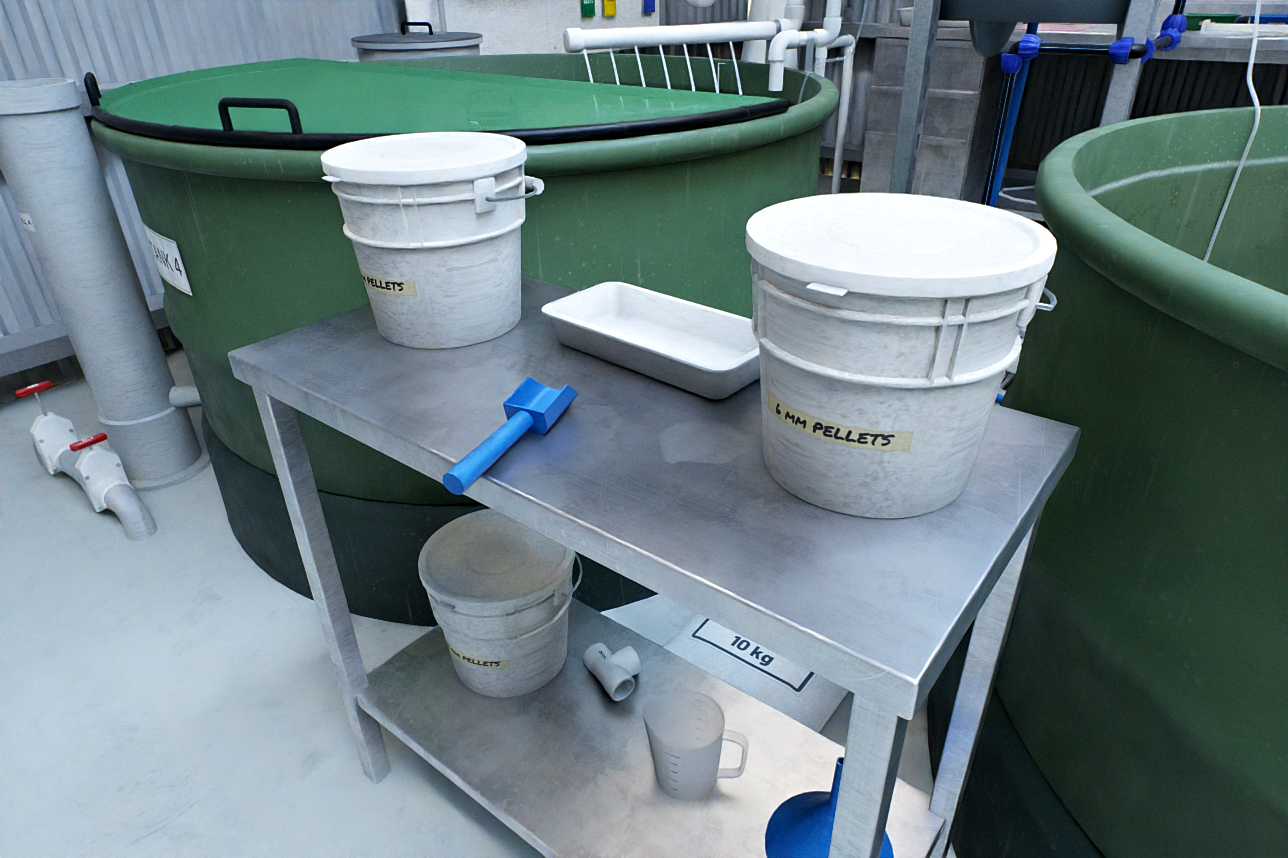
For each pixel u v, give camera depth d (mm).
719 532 630
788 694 1338
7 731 1414
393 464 1462
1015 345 615
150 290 2763
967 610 555
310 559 1082
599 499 672
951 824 1024
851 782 586
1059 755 944
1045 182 963
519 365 902
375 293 930
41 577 1776
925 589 570
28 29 2301
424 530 1509
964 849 1162
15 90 1629
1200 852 768
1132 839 845
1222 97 3752
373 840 1227
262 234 1291
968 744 952
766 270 600
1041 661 968
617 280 1351
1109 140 1218
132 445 2032
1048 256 552
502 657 1155
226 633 1617
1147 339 753
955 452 619
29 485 2099
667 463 719
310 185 1223
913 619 544
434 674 1250
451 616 1129
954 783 991
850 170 4974
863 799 586
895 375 567
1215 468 689
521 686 1200
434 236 868
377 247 883
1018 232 614
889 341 553
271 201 1253
